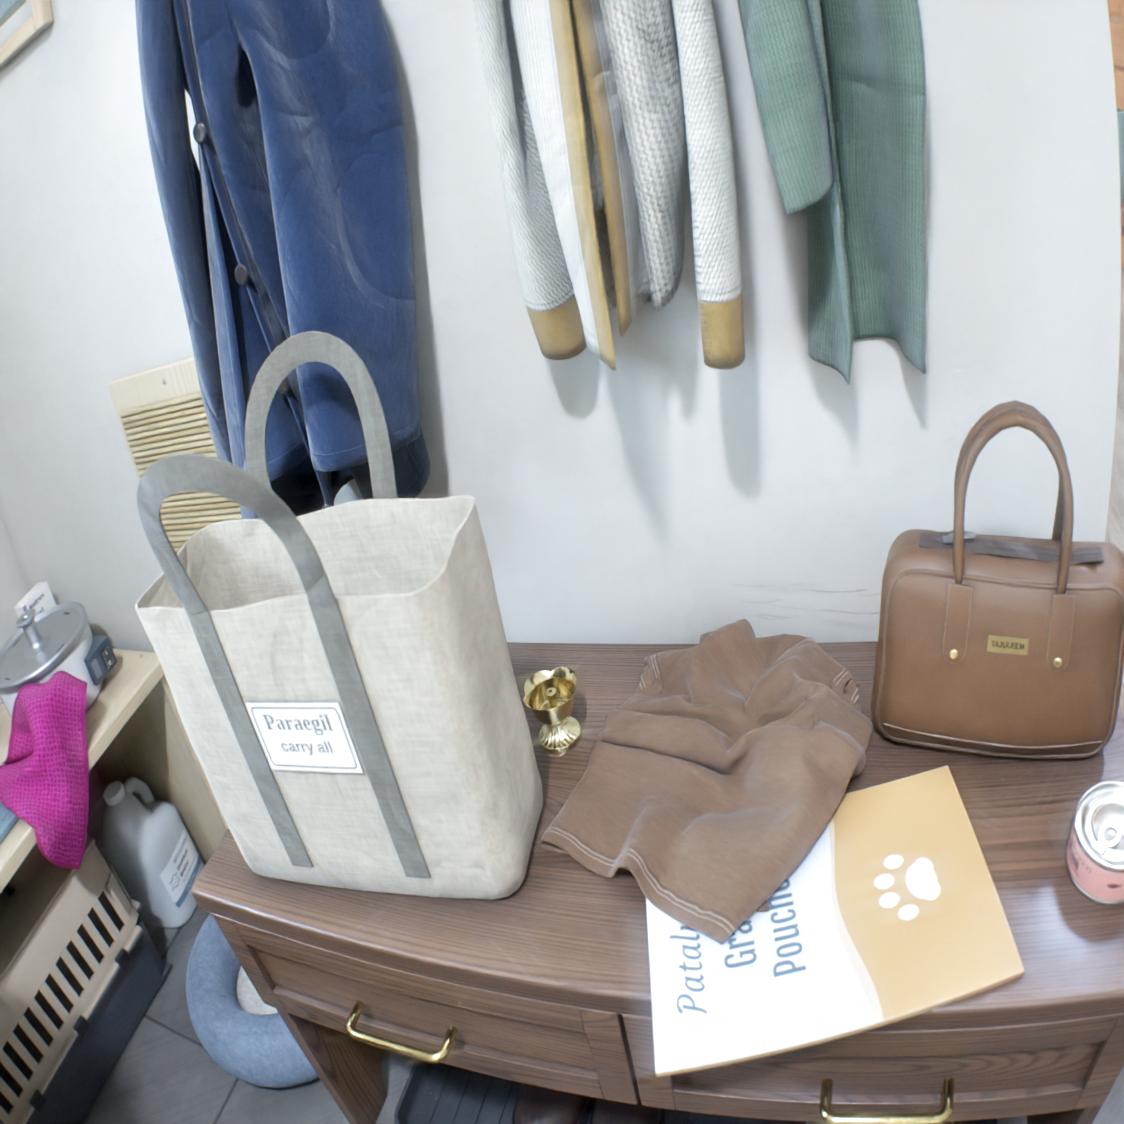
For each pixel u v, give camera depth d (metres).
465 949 0.674
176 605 0.718
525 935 0.674
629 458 0.879
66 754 1.055
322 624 0.602
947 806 0.649
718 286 0.632
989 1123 0.790
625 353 0.828
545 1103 0.963
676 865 0.679
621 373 0.839
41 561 1.352
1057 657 0.595
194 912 1.429
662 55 0.588
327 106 0.730
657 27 0.577
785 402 0.795
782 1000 0.558
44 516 1.287
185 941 1.371
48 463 1.219
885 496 0.800
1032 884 0.563
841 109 0.641
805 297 0.742
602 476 0.898
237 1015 1.089
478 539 0.660
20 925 1.042
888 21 0.543
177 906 1.382
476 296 0.851
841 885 0.623
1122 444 1.913
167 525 1.142
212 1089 1.105
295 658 0.627
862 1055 0.557
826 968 0.568
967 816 0.633
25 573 1.395
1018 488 0.743
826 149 0.575
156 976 1.272
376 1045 0.711
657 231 0.645
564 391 0.868
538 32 0.582
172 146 0.661
